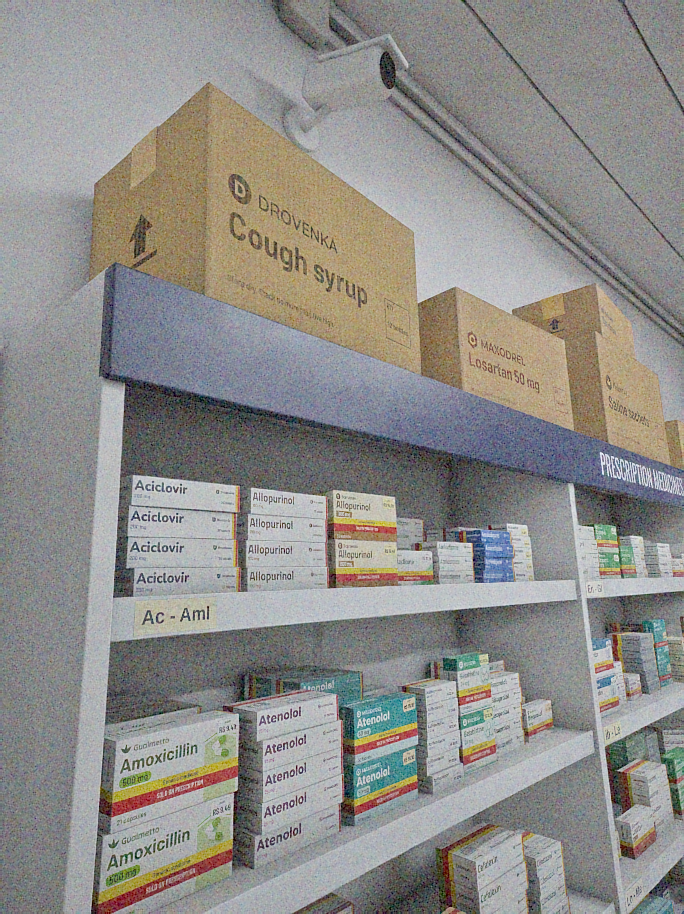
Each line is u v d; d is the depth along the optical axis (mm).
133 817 451
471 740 749
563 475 965
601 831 898
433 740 690
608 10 1163
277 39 1028
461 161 1441
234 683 748
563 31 1201
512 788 746
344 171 1103
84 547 425
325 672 742
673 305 2423
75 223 710
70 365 489
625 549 1232
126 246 634
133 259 620
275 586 557
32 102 699
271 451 853
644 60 1276
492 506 1091
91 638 407
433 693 702
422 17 1161
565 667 963
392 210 1195
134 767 457
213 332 511
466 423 780
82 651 404
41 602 463
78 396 469
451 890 755
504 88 1330
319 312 640
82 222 717
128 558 464
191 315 497
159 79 835
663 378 2360
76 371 479
